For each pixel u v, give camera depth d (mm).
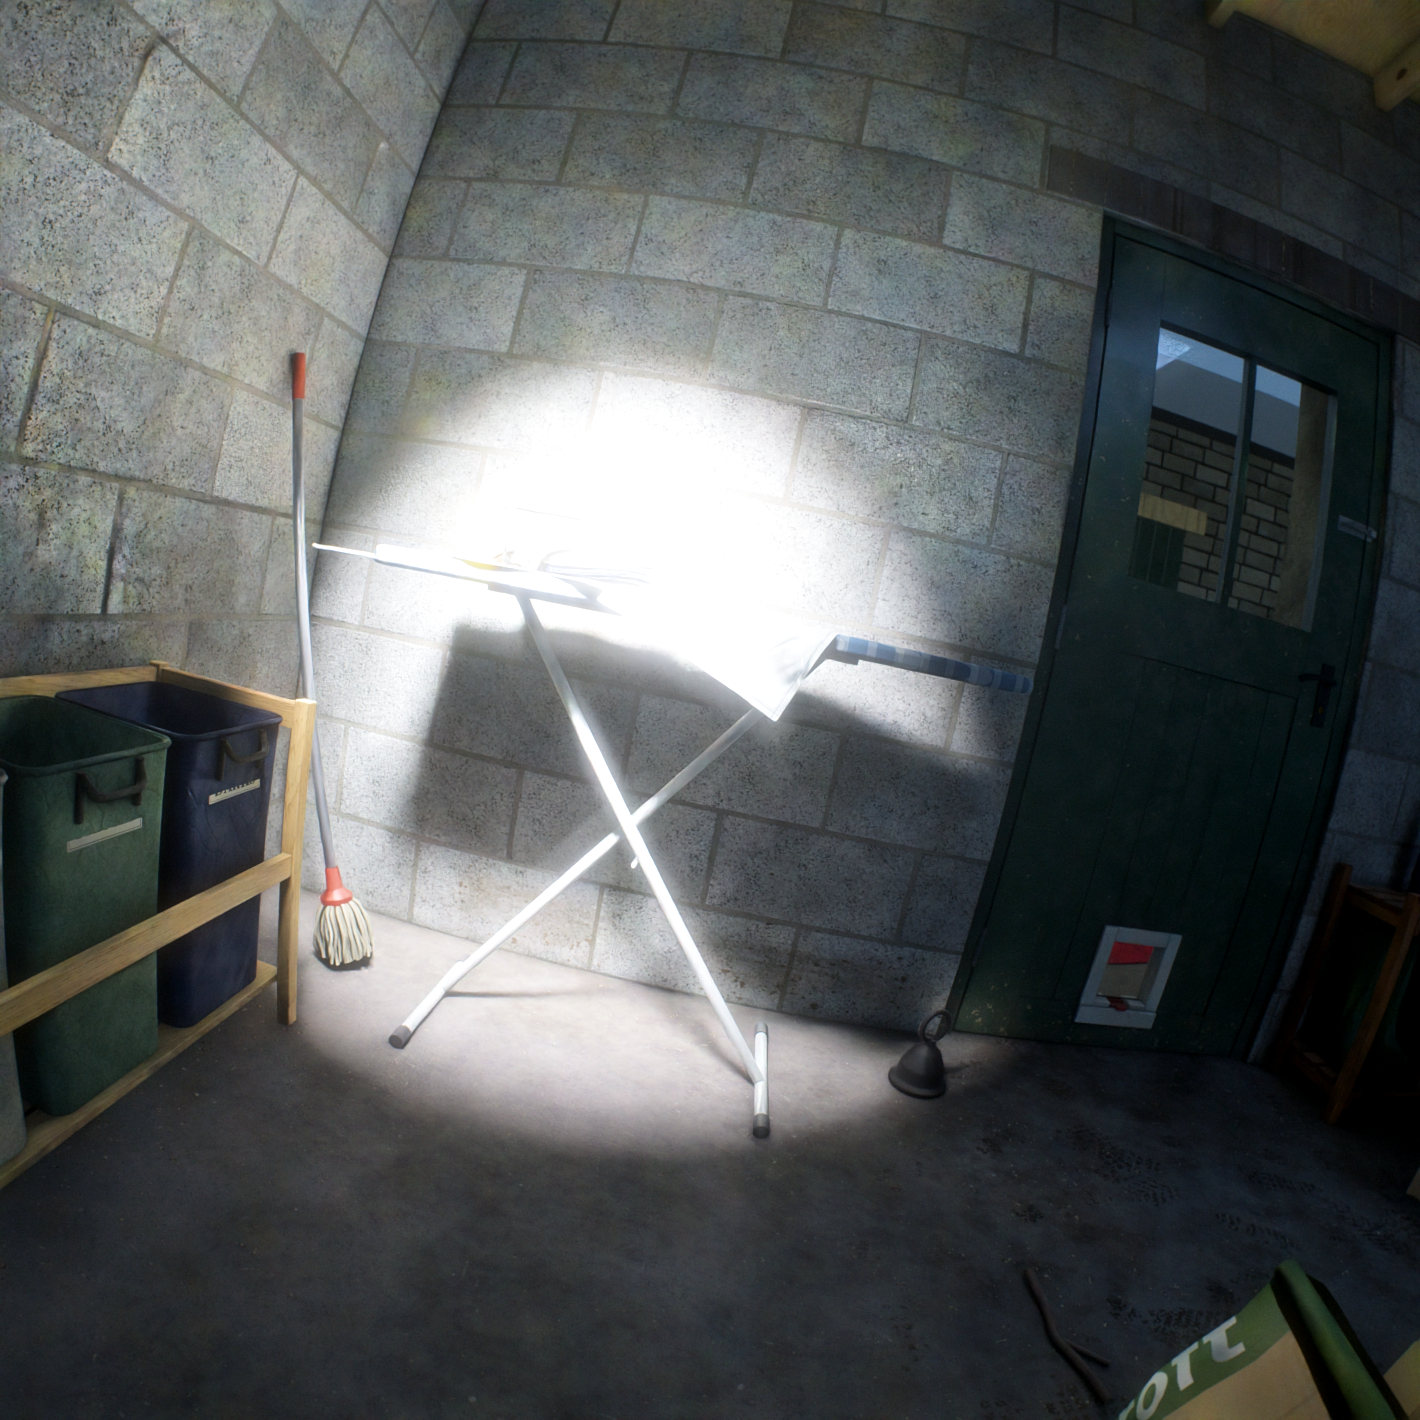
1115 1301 849
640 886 1674
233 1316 588
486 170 1551
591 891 1680
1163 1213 1059
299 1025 1188
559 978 1639
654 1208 979
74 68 608
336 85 1145
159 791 825
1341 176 1444
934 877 1646
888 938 1663
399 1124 1021
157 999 916
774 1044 1541
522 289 1576
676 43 1503
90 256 777
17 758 814
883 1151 1210
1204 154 1467
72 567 921
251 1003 1200
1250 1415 310
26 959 626
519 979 1589
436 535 1630
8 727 793
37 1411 368
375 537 1637
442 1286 740
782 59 1500
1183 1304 832
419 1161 954
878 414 1568
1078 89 1469
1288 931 1650
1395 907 1382
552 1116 1148
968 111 1491
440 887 1696
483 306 1582
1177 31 1431
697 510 1603
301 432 1359
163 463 1071
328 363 1478
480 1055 1270
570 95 1527
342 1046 1171
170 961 908
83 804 678
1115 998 1711
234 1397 491
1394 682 1558
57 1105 657
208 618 1295
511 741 1660
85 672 961
